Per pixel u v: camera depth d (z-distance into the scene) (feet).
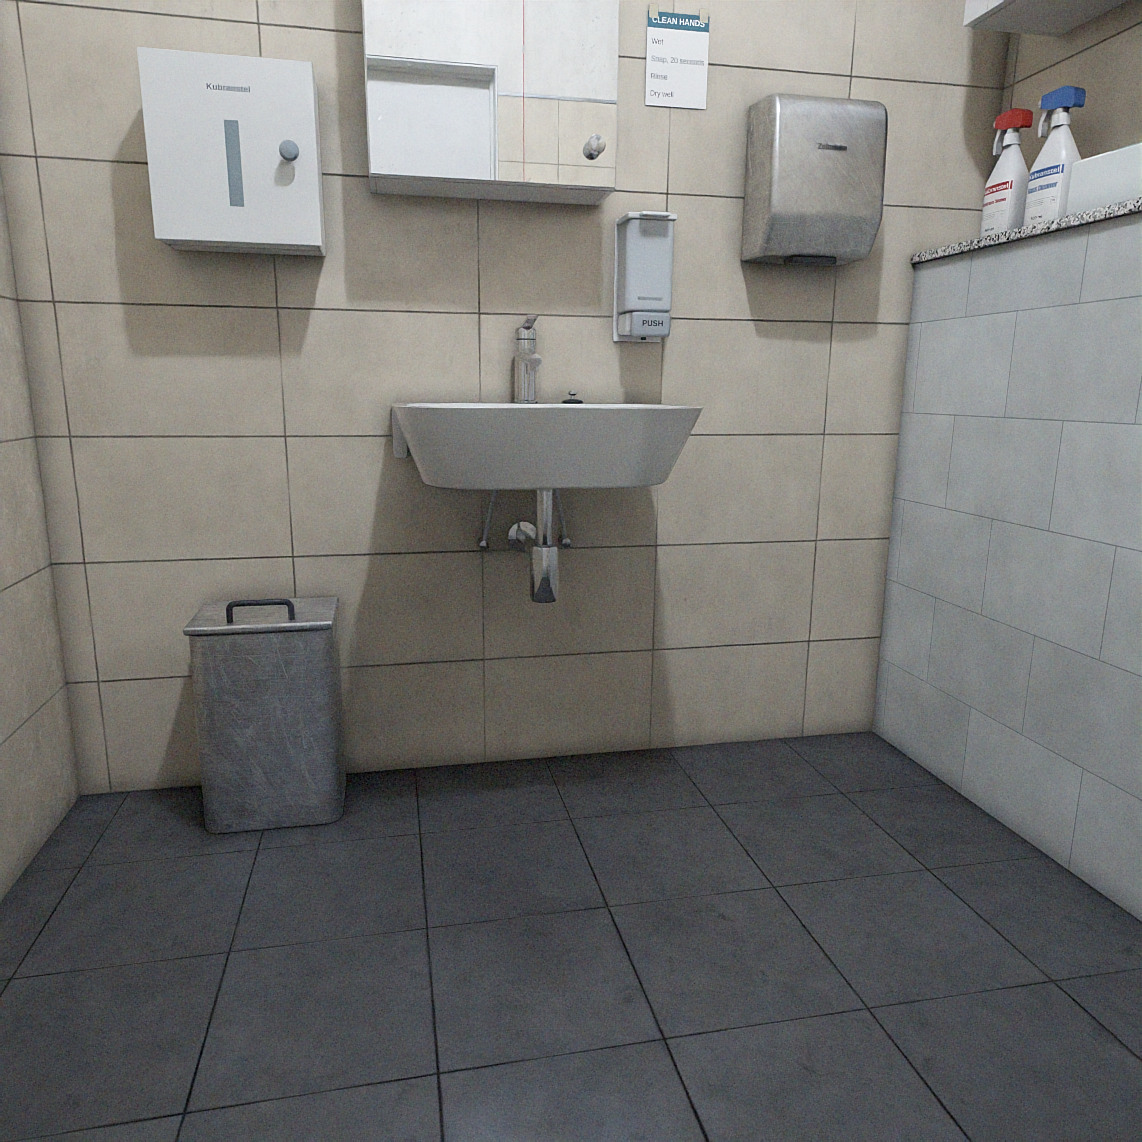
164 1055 3.625
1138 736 4.558
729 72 5.751
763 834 5.442
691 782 6.149
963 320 5.803
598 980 4.094
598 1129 3.278
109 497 5.525
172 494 5.599
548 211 5.702
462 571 6.103
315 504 5.797
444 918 4.559
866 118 5.536
